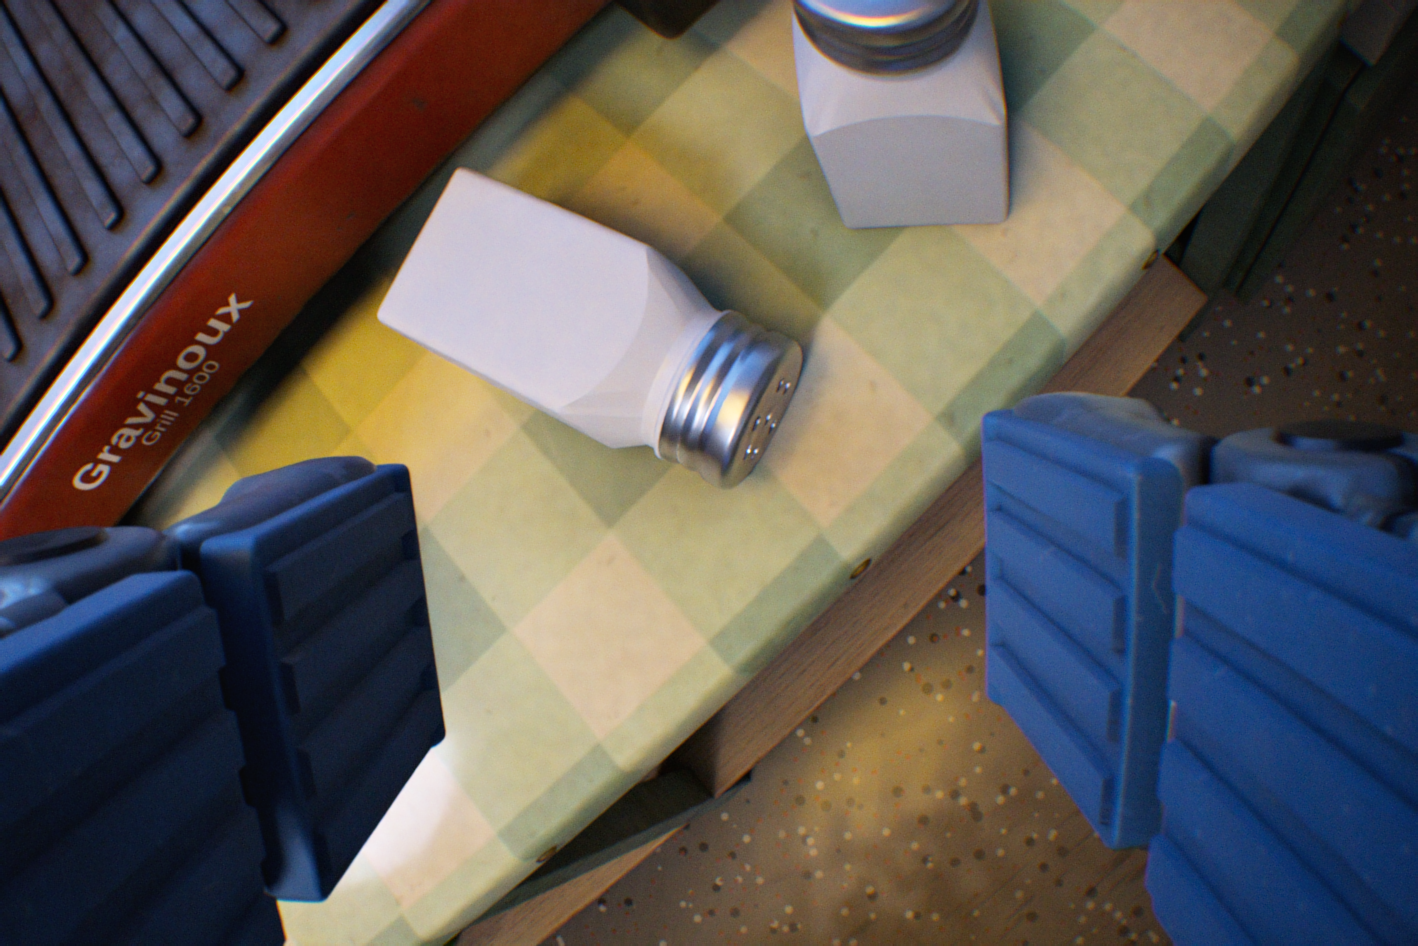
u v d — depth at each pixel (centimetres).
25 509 29.3
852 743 106.2
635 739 27.5
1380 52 44.7
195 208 25.8
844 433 26.3
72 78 28.9
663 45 29.8
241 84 25.5
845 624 93.1
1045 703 6.2
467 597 30.1
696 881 111.0
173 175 26.1
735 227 28.2
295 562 5.8
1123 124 23.8
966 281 25.3
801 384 26.9
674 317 24.3
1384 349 85.0
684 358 23.9
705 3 26.2
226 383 31.1
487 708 29.4
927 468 25.3
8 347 27.6
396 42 25.0
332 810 6.1
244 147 26.0
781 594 26.4
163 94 26.3
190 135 25.9
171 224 26.4
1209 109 22.7
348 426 32.5
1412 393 83.1
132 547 5.1
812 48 20.5
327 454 32.7
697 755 97.1
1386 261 85.3
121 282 26.8
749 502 27.1
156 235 26.4
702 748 97.0
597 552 28.7
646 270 24.2
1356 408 86.3
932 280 25.7
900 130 20.8
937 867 100.5
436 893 29.3
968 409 25.0
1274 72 21.9
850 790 105.6
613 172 29.9
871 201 24.7
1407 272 84.0
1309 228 89.9
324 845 5.8
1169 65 23.3
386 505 7.4
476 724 29.5
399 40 25.0
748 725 95.5
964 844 99.7
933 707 103.2
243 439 34.2
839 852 105.1
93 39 28.8
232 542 5.6
